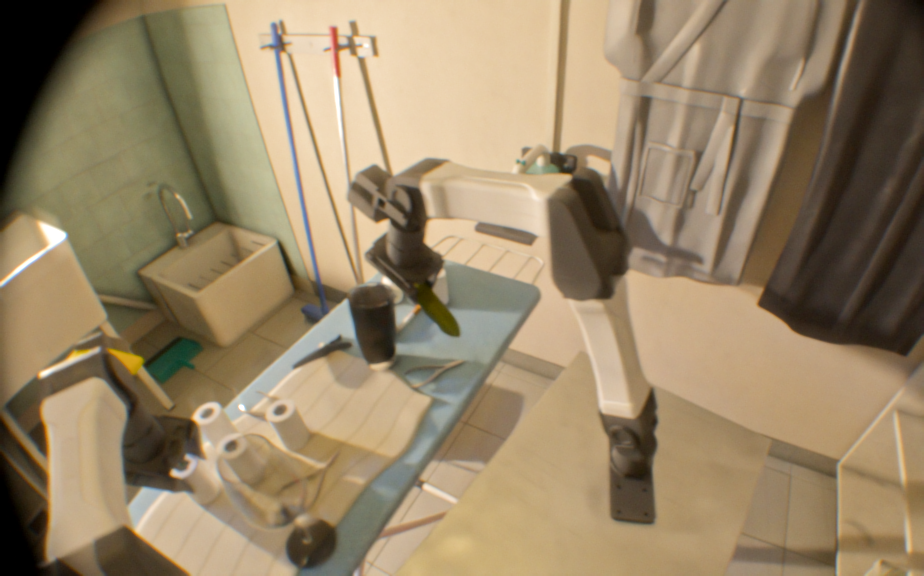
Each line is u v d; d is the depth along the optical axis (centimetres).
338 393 79.9
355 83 147.6
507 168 143.8
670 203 118.2
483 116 136.1
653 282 146.6
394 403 78.4
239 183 208.5
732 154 103.6
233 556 58.7
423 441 73.1
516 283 103.4
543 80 121.7
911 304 104.2
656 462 74.8
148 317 216.8
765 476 163.9
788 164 107.9
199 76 175.3
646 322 157.7
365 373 83.3
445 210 57.3
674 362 163.3
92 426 35.4
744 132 99.6
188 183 215.4
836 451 155.2
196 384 194.5
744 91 94.7
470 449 172.8
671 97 102.3
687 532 66.1
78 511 29.4
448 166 58.0
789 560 140.9
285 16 141.6
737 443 77.3
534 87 124.0
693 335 152.5
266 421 75.3
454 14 119.9
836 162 94.1
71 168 162.7
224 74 168.7
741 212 112.6
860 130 89.1
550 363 191.8
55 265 125.2
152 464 52.7
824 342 123.5
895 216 95.3
